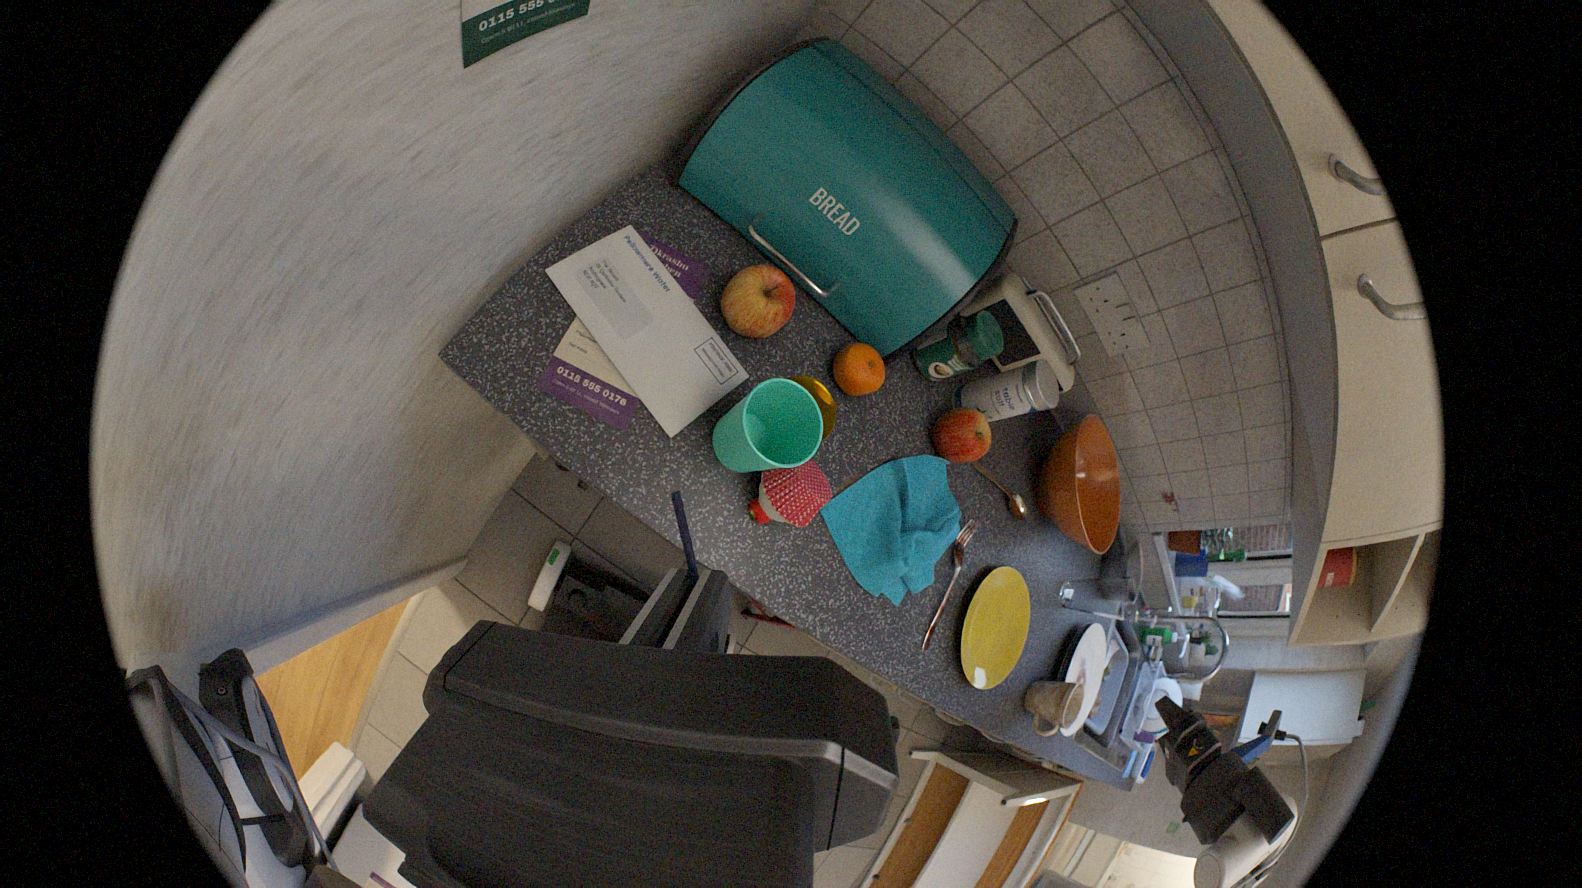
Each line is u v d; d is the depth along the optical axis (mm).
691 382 412
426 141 142
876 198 379
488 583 1029
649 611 118
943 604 526
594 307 375
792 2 293
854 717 71
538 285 356
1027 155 384
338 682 728
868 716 74
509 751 56
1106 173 328
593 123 280
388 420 311
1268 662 690
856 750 63
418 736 53
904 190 375
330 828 371
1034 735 640
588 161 330
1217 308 334
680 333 412
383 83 79
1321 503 165
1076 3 157
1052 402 463
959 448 509
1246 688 852
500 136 198
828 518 465
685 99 368
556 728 64
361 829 514
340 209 116
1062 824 1267
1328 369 107
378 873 412
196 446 70
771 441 440
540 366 353
